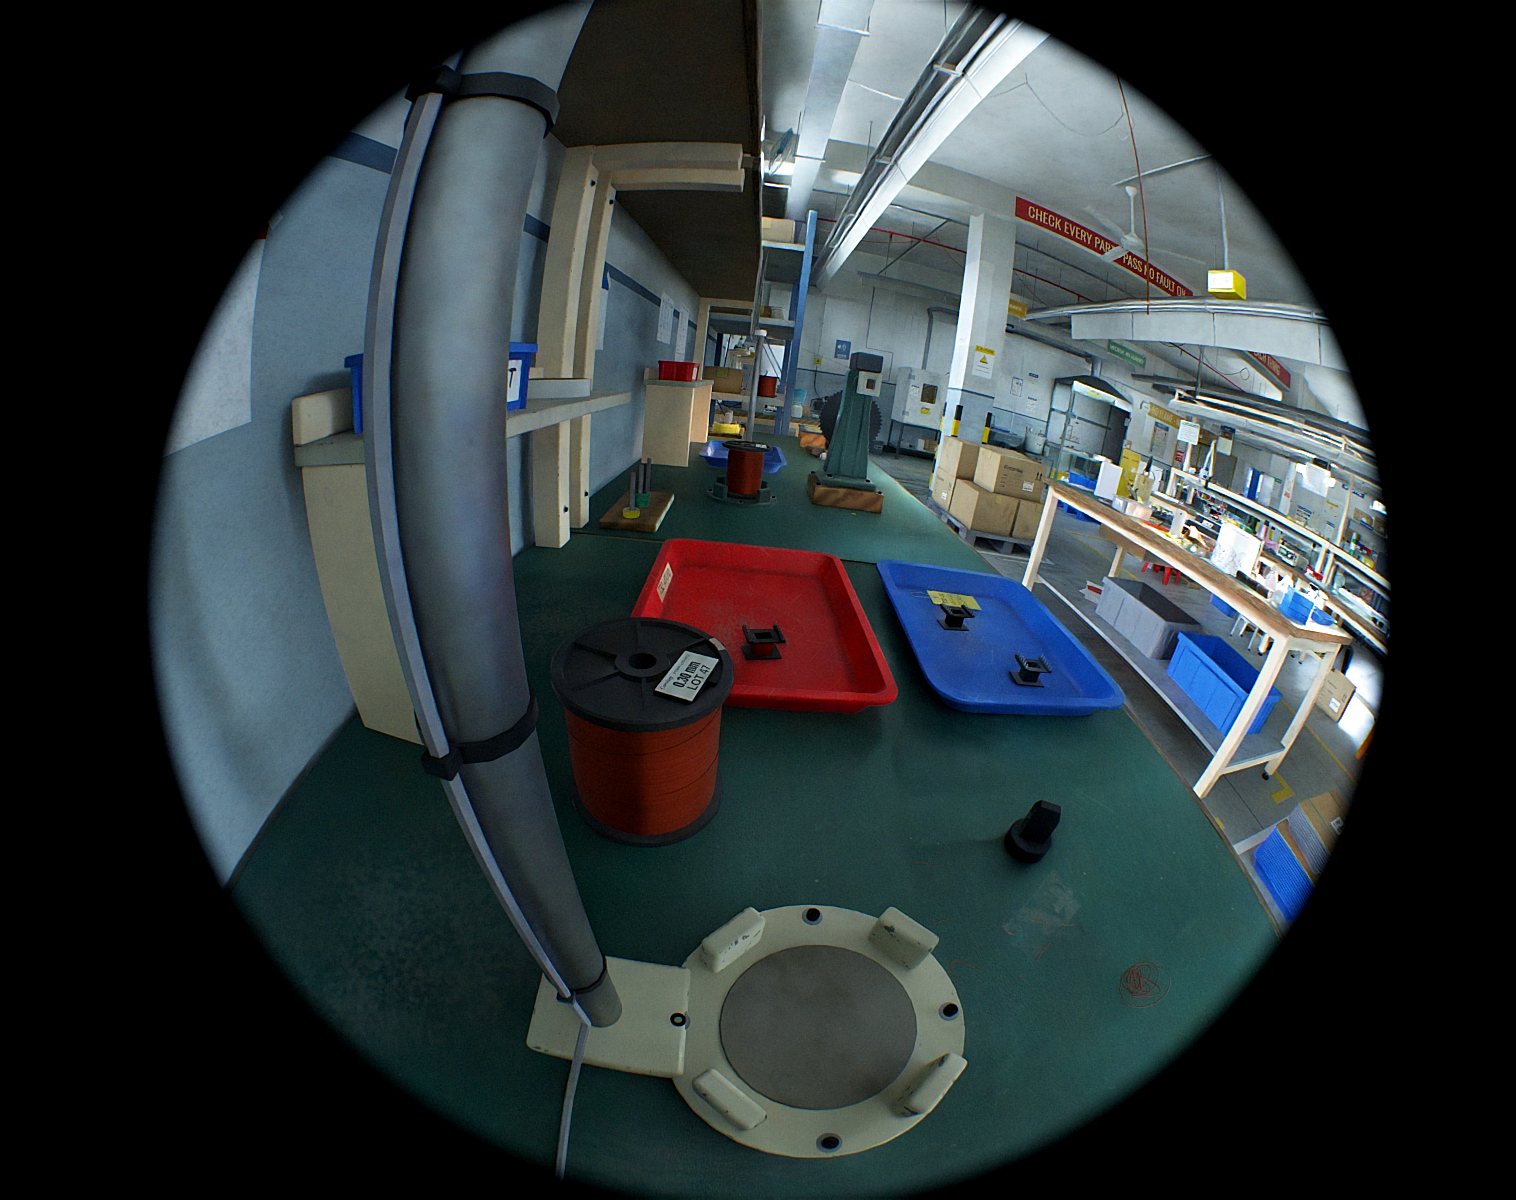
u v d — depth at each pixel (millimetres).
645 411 1148
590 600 516
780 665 446
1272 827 960
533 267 485
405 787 245
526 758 79
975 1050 145
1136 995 149
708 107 330
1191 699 1471
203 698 131
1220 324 2355
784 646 478
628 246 821
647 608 464
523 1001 150
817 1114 116
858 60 1699
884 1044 148
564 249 471
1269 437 2531
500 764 73
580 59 210
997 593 659
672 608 520
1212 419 3291
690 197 630
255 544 181
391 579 50
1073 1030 142
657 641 281
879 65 1716
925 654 438
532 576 550
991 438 7478
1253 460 6181
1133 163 1756
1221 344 2428
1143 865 242
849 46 1239
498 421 58
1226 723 1240
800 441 1798
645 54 219
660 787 240
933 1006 167
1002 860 262
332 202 146
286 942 109
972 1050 145
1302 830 676
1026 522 3446
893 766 342
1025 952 197
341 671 281
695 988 173
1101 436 7855
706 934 208
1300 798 1047
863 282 5768
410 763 265
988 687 447
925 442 7591
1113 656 2165
